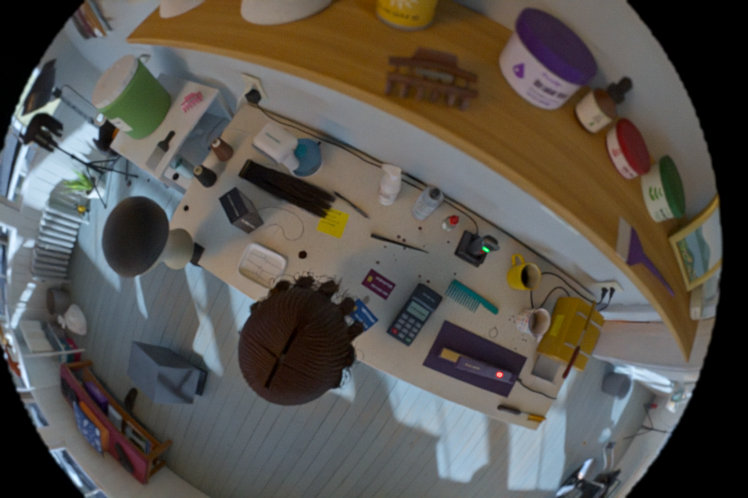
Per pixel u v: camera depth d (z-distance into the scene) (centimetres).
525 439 163.6
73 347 162.0
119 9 44.2
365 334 87.2
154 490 119.5
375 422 167.6
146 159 83.8
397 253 90.2
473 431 165.9
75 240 181.0
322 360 46.4
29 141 65.6
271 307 48.8
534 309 80.7
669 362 77.5
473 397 84.4
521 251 90.4
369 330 87.3
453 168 75.0
